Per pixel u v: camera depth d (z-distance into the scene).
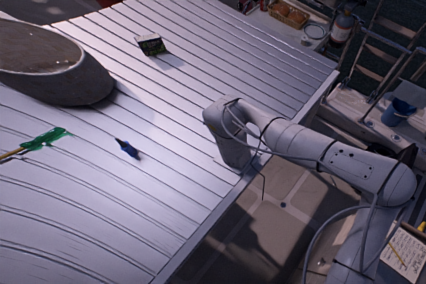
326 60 1.200
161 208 0.789
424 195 1.954
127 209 0.775
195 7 1.222
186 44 1.111
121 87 0.964
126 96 0.951
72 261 0.708
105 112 0.909
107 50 1.030
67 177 0.800
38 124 0.860
